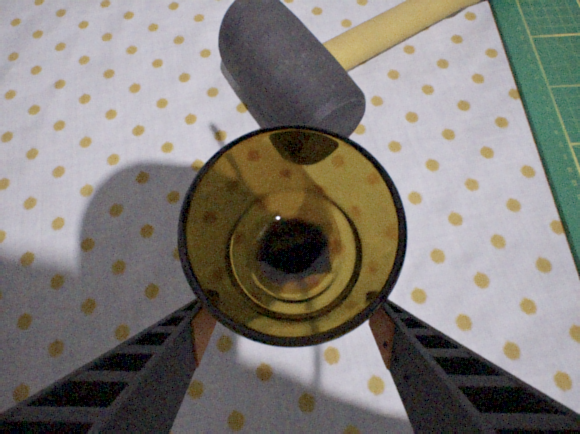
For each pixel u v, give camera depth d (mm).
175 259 164
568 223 158
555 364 141
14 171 185
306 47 133
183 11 221
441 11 176
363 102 139
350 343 147
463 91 190
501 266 156
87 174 182
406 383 70
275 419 139
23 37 219
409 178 173
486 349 144
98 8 225
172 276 161
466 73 194
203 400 142
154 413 58
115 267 164
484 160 174
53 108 198
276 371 145
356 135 183
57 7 227
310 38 137
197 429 139
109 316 156
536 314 148
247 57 143
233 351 148
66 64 210
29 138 192
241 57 146
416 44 203
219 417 140
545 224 162
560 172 167
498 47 199
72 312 157
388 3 215
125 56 210
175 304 156
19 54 214
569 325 146
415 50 201
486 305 150
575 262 155
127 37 215
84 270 164
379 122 185
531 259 156
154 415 58
